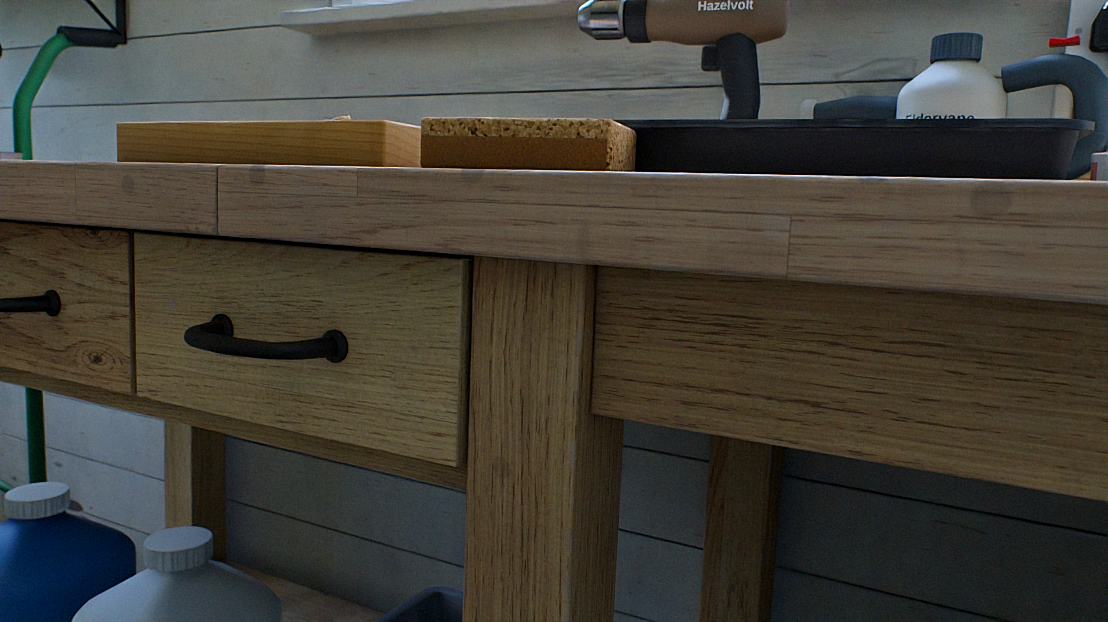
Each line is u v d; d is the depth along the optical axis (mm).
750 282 400
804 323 390
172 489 1373
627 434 1068
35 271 643
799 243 339
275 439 563
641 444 1060
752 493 907
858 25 895
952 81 712
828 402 388
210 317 554
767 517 906
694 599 1044
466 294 462
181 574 837
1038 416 348
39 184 581
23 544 925
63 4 1533
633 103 1024
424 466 505
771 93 945
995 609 882
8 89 1638
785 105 939
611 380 440
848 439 385
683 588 1050
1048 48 815
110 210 546
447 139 445
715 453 923
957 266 312
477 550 473
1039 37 818
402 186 432
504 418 456
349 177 448
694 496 1032
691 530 1038
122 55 1468
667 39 836
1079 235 293
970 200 308
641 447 1061
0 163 601
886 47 884
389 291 480
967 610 896
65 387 672
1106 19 742
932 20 861
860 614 949
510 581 464
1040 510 854
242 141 535
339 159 502
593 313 442
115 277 597
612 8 836
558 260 393
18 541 927
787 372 396
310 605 1274
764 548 909
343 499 1312
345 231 453
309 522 1356
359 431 500
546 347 440
